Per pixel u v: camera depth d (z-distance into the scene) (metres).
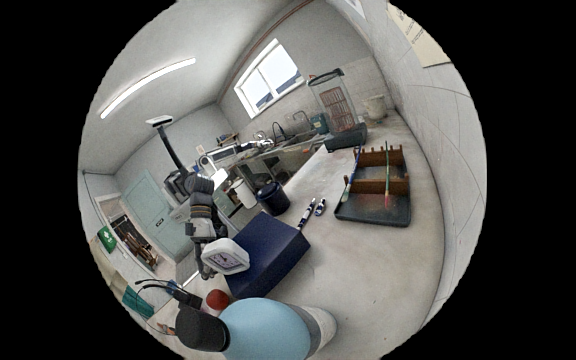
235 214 2.630
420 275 0.066
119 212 2.018
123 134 0.741
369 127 0.705
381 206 0.241
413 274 0.080
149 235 1.419
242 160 2.504
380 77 0.691
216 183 0.828
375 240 0.190
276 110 1.821
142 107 0.812
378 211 0.236
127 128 0.766
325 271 0.196
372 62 0.630
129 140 0.997
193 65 0.966
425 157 0.235
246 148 1.112
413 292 0.052
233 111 2.501
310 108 1.466
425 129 0.194
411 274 0.083
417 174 0.225
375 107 0.702
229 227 1.043
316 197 0.417
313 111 1.470
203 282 0.270
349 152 0.562
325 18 0.469
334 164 0.542
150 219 1.519
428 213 0.135
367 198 0.288
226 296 0.192
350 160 0.499
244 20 0.580
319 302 0.142
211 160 0.903
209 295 0.172
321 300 0.144
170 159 2.017
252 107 2.270
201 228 0.232
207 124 2.566
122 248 0.461
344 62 0.814
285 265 0.222
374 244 0.185
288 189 0.562
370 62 0.644
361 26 0.226
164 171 1.925
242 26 0.686
